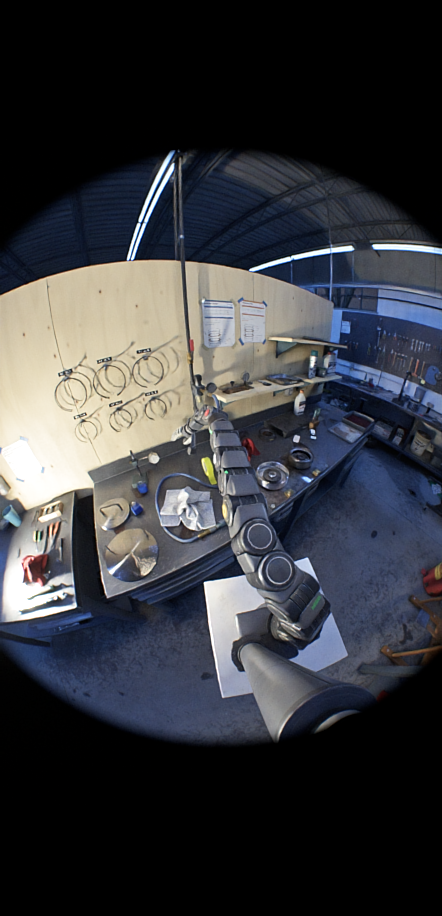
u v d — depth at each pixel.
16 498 0.641
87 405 0.734
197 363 0.954
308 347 1.367
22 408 0.531
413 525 1.259
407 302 1.586
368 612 0.769
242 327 0.971
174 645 0.767
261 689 0.055
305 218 1.387
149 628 0.853
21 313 0.345
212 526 0.696
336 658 0.240
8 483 0.586
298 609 0.168
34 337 0.437
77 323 0.528
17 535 0.550
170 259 3.271
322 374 1.395
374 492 1.761
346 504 1.693
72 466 0.812
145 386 0.846
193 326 0.828
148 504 0.816
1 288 1.181
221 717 0.325
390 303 1.876
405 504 1.511
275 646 0.225
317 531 1.487
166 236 2.099
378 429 2.481
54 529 0.638
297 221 1.550
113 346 0.675
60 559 0.510
